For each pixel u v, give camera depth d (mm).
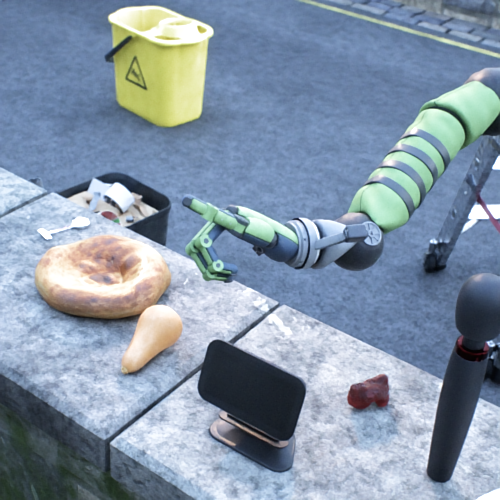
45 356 1317
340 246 1130
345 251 1138
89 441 1220
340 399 1281
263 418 1109
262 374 1103
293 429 1089
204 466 1154
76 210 1670
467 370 1046
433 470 1148
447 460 1129
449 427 1097
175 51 3996
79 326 1381
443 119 1265
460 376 1053
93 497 1319
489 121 1313
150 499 1185
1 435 1410
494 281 995
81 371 1295
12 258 1524
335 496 1127
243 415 1124
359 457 1186
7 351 1320
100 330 1376
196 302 1455
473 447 1219
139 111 4271
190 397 1264
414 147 1232
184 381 1317
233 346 1122
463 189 3057
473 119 1287
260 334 1396
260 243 1085
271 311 1475
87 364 1309
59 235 1595
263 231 1077
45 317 1393
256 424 1115
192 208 1037
